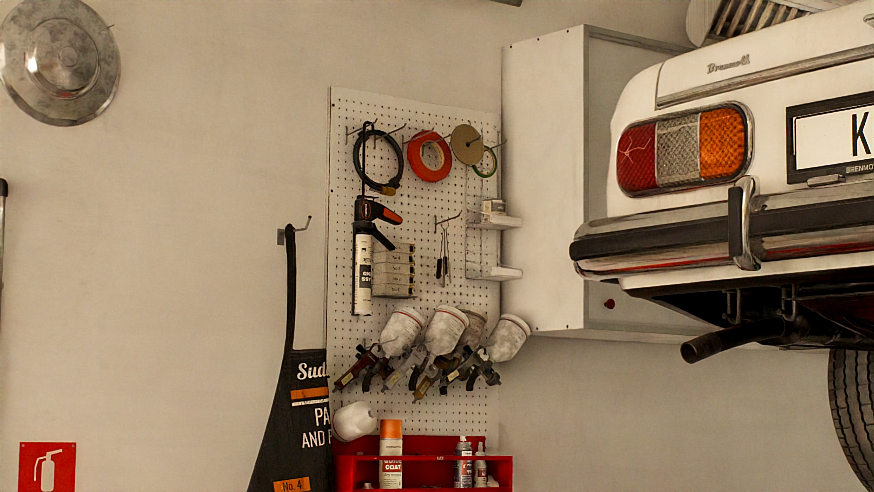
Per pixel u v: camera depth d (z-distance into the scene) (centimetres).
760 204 301.4
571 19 526.3
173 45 433.6
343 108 463.9
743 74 317.6
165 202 428.1
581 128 474.7
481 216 492.5
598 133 478.6
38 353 402.4
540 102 489.8
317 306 455.2
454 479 468.7
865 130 291.0
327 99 463.1
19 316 400.1
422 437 470.9
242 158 444.0
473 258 489.1
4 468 394.4
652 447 532.5
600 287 473.7
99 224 415.7
